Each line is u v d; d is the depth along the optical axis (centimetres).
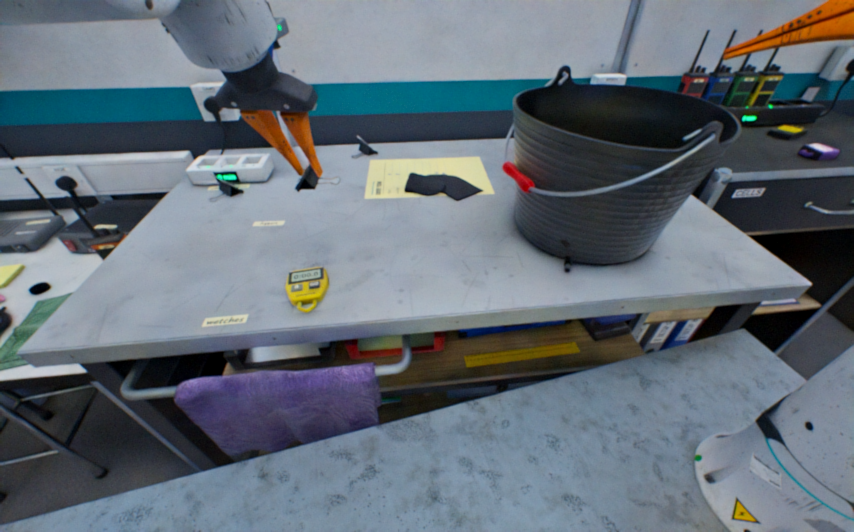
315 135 100.1
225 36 32.5
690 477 46.7
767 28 96.0
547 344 95.2
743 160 83.2
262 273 58.9
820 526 35.4
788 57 101.8
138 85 87.1
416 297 54.8
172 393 48.5
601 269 60.2
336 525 42.4
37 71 82.9
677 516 43.3
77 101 87.8
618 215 51.5
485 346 94.6
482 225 70.3
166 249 63.7
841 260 113.0
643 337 135.4
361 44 87.1
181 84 88.1
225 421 54.5
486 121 103.3
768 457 38.0
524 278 58.3
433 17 85.3
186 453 76.5
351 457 48.3
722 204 83.3
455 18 86.0
